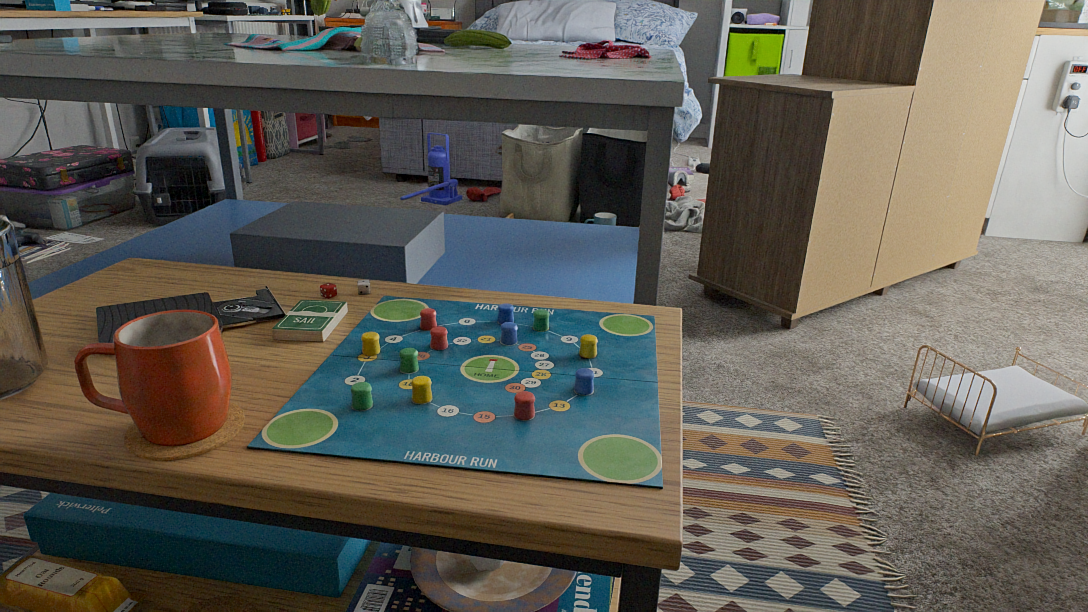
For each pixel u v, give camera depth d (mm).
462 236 1866
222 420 616
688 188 3386
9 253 640
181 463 579
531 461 592
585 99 995
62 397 669
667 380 735
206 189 3042
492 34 1616
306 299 908
